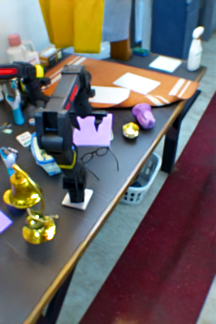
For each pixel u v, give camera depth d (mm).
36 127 734
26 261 913
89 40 1294
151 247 1922
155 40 3481
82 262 1865
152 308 1635
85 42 1301
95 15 1205
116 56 1871
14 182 778
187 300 1655
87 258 1885
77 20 1220
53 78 1733
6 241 967
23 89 1394
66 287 1199
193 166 2428
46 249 943
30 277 874
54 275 878
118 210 2147
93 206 1060
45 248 945
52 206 1067
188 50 3593
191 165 2437
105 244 1953
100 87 1629
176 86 1615
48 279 869
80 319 1605
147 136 1322
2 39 1614
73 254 928
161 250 1903
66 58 1932
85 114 994
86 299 1690
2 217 1026
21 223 1018
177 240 1949
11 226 1010
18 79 1335
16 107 1348
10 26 1627
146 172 2402
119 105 1450
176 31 3263
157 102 1463
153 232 2003
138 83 1646
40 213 958
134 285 1742
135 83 1647
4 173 1194
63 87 799
